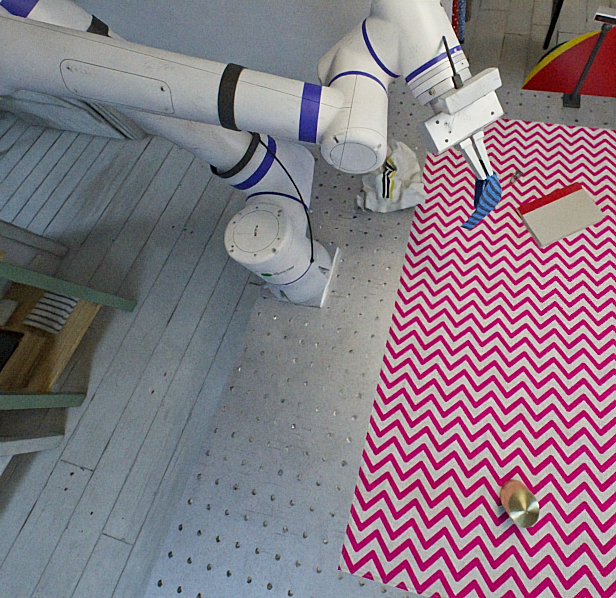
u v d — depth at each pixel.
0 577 1.486
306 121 0.497
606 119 1.233
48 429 1.721
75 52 0.416
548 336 0.940
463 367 0.921
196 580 0.773
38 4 0.499
